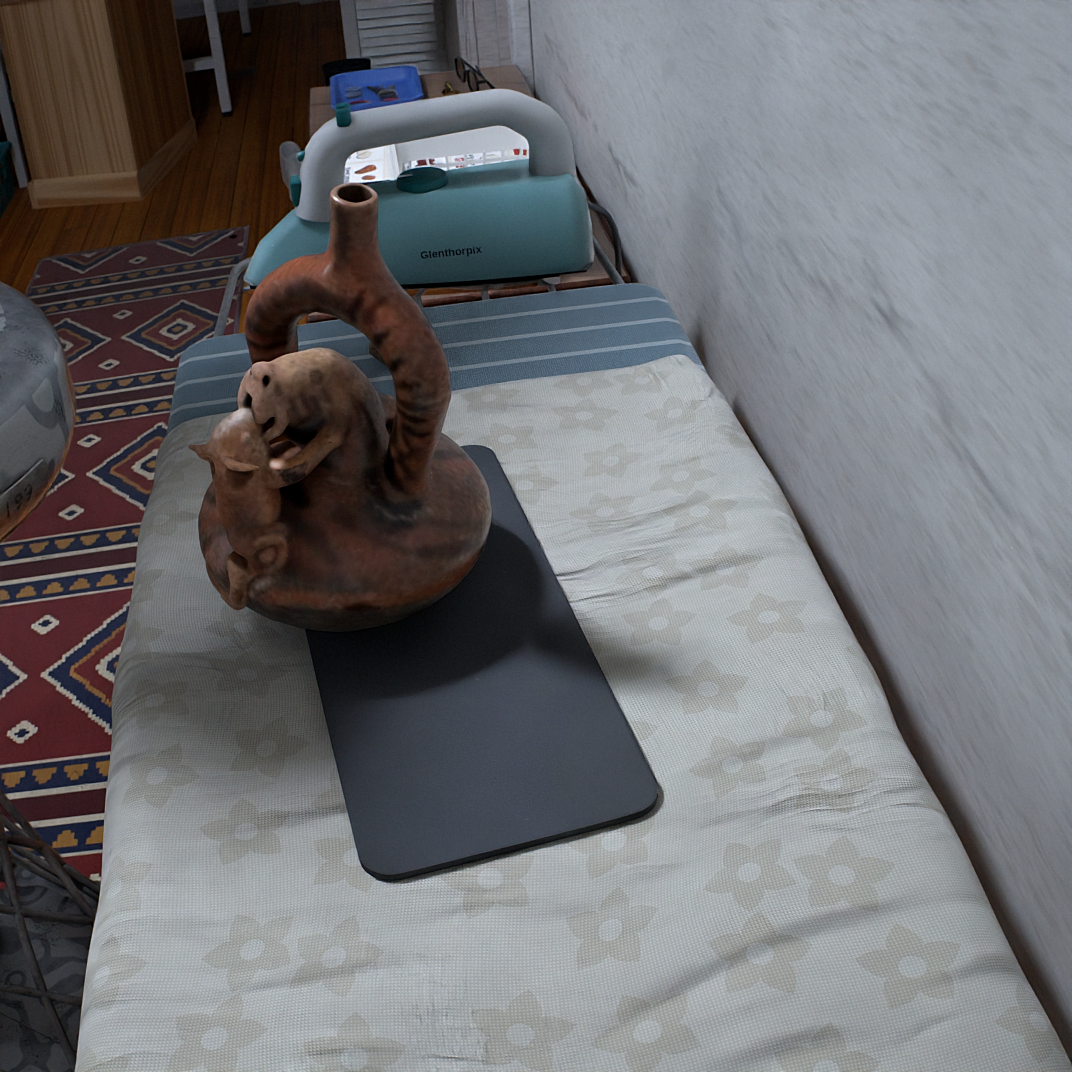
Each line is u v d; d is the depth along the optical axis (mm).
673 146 1110
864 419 744
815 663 620
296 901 526
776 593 664
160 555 721
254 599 612
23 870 1340
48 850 1188
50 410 757
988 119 526
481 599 673
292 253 1008
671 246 1180
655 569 692
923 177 605
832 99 709
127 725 622
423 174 1003
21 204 3820
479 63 2798
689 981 482
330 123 962
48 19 3421
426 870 534
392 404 628
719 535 710
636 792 560
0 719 1933
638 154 1262
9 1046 1172
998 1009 459
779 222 847
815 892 514
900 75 609
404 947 505
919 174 609
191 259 3320
